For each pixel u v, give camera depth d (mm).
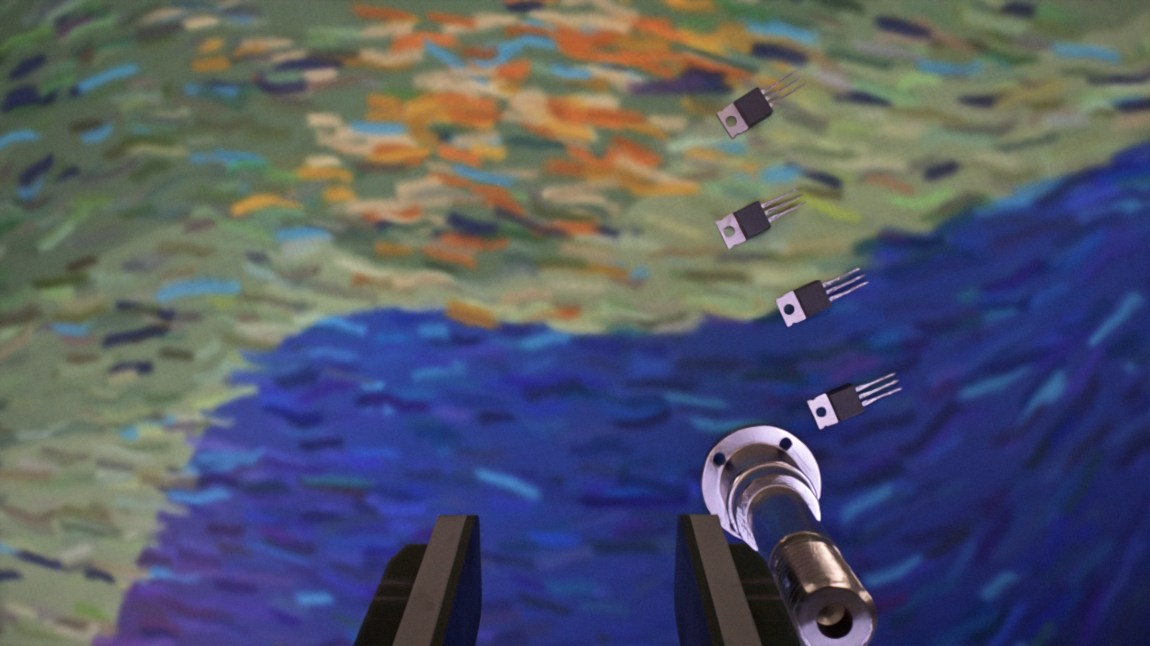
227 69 257
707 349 242
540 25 246
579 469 246
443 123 250
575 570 246
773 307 240
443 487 251
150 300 260
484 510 249
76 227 263
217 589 259
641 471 244
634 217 244
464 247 249
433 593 106
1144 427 229
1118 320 229
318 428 255
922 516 236
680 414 243
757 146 240
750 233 235
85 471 263
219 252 258
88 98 262
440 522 125
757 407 240
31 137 265
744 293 241
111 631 263
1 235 266
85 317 263
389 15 251
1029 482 232
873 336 237
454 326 250
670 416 243
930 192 235
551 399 247
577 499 246
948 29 234
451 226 250
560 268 246
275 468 256
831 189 238
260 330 257
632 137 244
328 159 254
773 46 239
